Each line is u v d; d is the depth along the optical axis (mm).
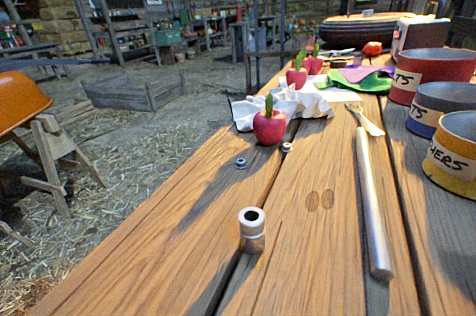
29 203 1710
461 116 285
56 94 4396
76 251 1314
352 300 173
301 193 275
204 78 4523
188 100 3450
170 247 226
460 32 2154
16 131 2951
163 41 5712
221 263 207
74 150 1540
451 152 245
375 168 304
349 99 518
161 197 290
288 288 184
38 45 4747
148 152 2214
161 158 2101
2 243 1408
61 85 5029
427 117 343
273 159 341
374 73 564
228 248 220
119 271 209
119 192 1730
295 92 501
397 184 280
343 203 256
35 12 8928
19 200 1750
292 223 238
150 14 5529
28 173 2067
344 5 4207
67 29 9121
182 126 2665
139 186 1777
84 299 190
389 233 219
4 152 2466
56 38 9125
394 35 689
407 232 224
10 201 1748
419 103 353
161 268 208
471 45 4204
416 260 197
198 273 201
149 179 1843
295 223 238
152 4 5542
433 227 221
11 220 1572
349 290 179
